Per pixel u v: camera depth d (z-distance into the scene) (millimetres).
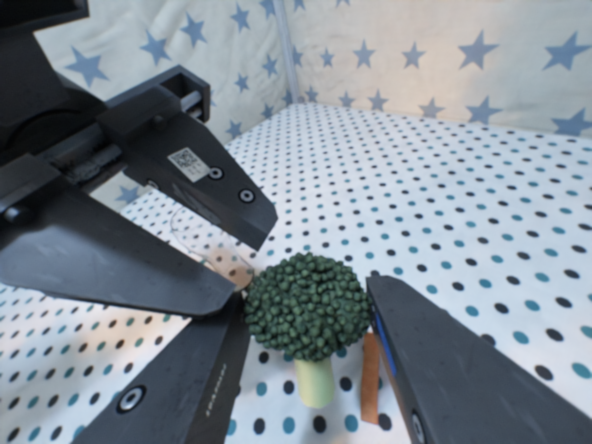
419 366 65
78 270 74
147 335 304
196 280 84
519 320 230
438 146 449
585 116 368
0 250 70
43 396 278
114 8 405
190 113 136
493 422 51
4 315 383
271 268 111
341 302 89
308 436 205
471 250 291
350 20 513
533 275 256
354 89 610
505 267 268
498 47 385
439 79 469
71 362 301
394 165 438
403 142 483
